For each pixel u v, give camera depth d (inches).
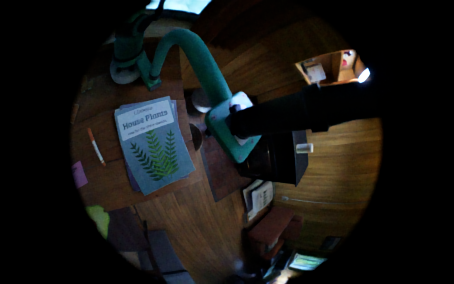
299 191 59.65
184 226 38.45
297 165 33.92
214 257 43.56
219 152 53.26
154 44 11.63
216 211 49.48
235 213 56.75
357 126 27.44
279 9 6.33
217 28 11.24
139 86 11.12
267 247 46.78
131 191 9.70
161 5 3.00
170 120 13.44
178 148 13.87
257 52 23.72
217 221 49.03
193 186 44.23
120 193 8.62
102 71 6.63
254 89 57.82
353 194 28.44
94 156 6.83
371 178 18.65
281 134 37.40
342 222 29.98
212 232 46.28
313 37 9.53
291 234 51.66
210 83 4.07
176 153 13.65
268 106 3.09
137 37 5.27
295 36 12.08
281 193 70.96
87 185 5.17
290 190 65.00
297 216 56.43
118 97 9.26
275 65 31.67
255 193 55.07
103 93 7.56
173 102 13.93
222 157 54.07
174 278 9.34
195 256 37.08
